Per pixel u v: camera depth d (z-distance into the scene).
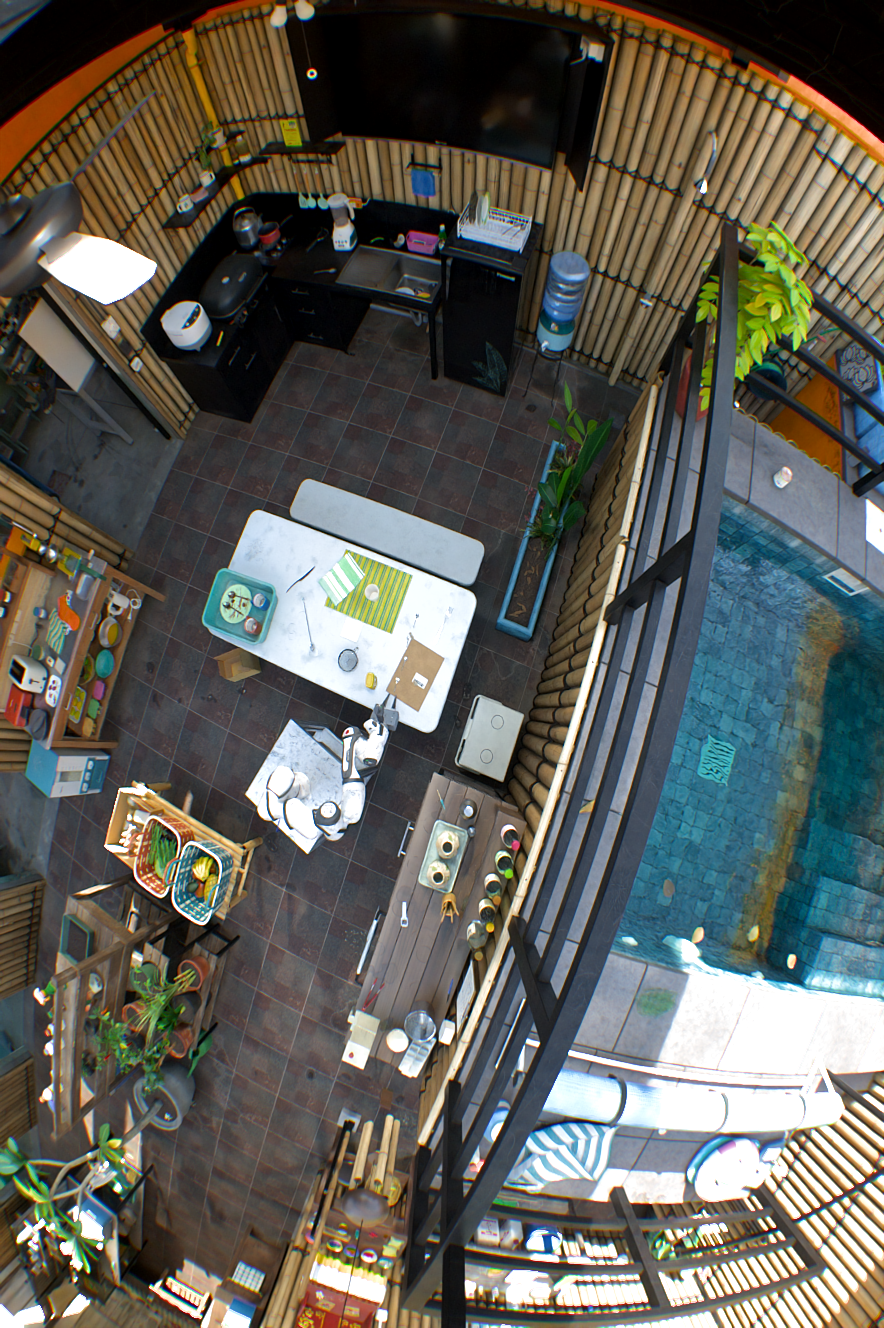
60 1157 2.492
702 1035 1.607
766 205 1.604
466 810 2.052
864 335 1.198
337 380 3.530
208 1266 2.369
